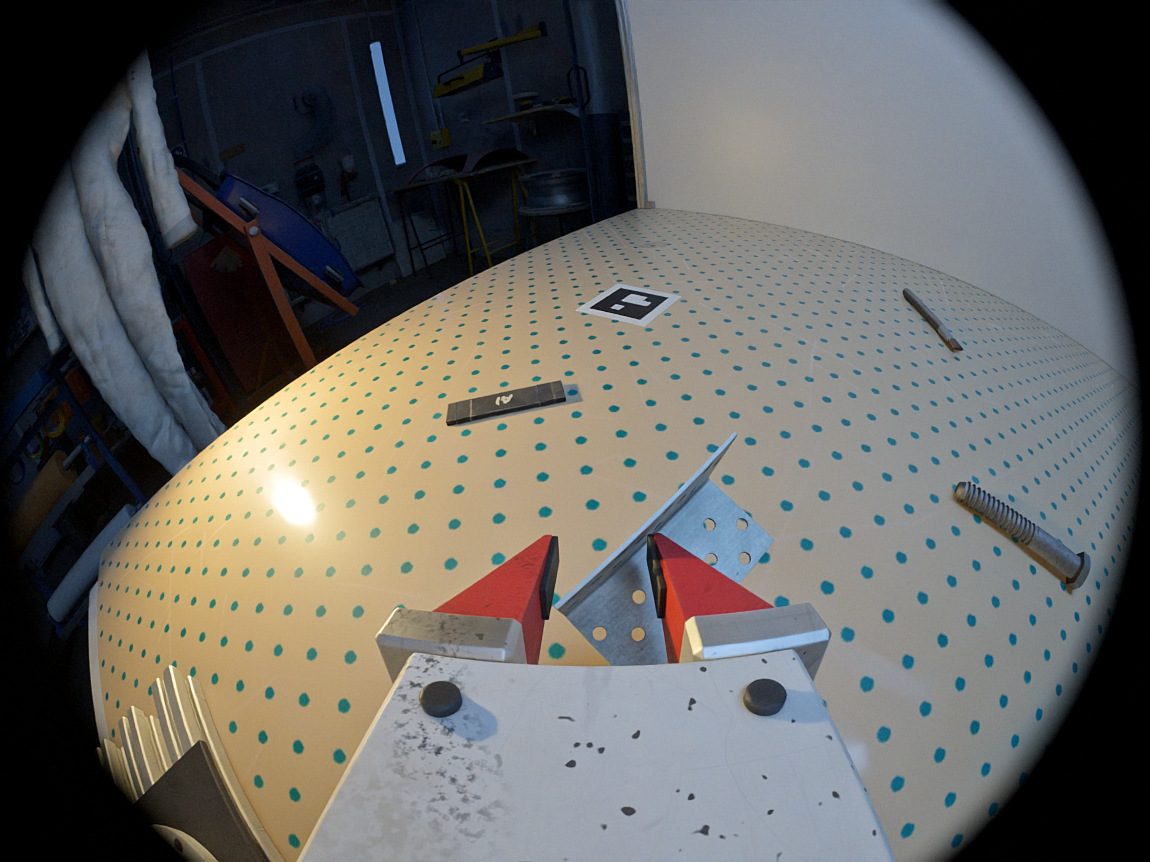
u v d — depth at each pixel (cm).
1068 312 29.9
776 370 32.1
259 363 196.5
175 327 121.8
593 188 155.7
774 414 28.0
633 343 37.9
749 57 48.5
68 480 46.5
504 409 31.8
